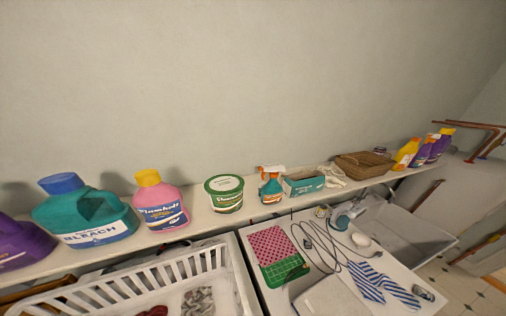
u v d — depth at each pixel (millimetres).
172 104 524
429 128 1269
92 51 397
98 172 555
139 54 430
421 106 1058
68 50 382
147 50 432
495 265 1359
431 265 1569
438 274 1492
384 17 625
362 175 743
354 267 758
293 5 496
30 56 366
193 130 595
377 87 818
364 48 668
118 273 510
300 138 817
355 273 735
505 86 1145
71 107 439
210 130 619
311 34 561
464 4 731
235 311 598
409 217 1270
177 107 534
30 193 515
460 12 748
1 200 497
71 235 382
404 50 750
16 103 398
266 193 561
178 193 434
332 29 578
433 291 677
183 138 598
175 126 564
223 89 555
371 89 810
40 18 344
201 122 590
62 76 401
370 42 663
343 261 790
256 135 709
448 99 1134
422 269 1531
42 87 399
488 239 1314
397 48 729
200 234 948
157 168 625
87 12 362
